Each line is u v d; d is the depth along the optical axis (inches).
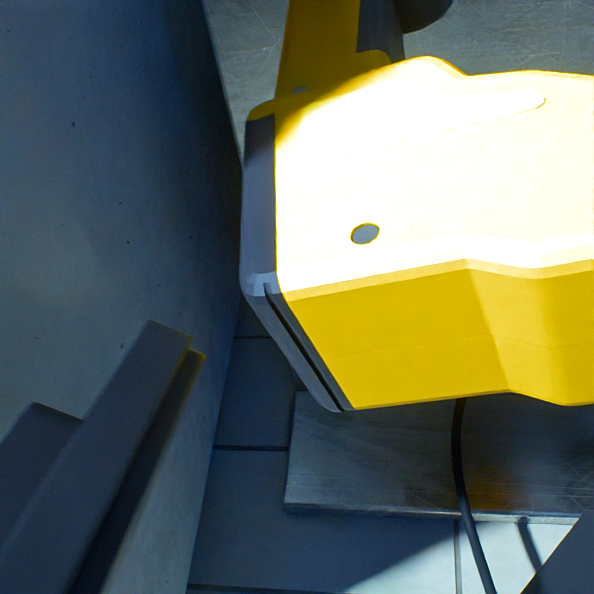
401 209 6.23
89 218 12.47
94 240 12.66
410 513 18.50
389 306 6.26
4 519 2.32
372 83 7.59
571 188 5.64
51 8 11.23
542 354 6.25
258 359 22.84
